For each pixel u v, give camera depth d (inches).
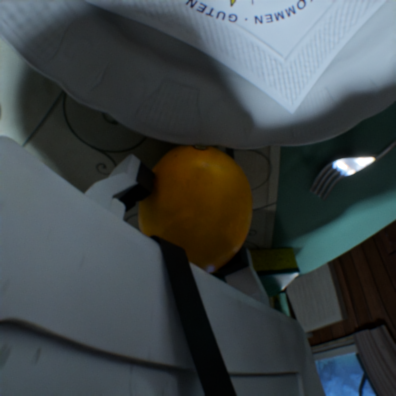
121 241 2.46
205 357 2.04
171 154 4.42
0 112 4.15
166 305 2.48
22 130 4.64
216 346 2.29
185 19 3.03
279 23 3.07
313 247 10.06
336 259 58.24
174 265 2.84
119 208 3.14
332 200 7.45
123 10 2.75
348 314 48.69
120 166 4.25
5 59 3.36
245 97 4.02
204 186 4.03
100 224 2.34
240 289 5.67
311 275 58.23
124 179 3.60
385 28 3.02
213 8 2.91
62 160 5.51
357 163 5.60
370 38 3.14
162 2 2.78
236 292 3.84
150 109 3.95
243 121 4.27
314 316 52.50
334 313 48.07
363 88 3.61
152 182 4.23
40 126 4.66
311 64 3.52
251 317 3.74
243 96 4.01
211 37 3.30
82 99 3.54
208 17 3.03
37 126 4.64
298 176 6.49
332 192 7.12
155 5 2.80
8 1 2.37
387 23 3.00
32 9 2.45
